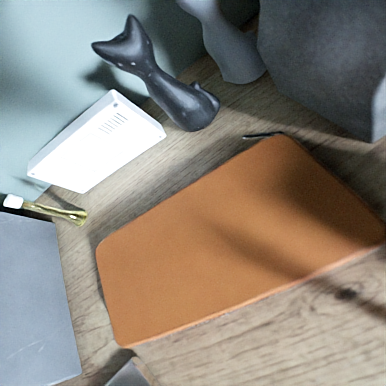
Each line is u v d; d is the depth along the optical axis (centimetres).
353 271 12.4
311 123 17.1
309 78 13.8
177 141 23.8
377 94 10.3
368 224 11.1
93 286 22.1
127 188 24.9
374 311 11.2
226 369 13.6
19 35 19.8
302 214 12.9
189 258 15.4
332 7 9.9
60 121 28.1
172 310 14.6
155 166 24.0
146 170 24.5
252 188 15.1
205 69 26.4
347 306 11.9
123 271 17.9
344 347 11.2
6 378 14.9
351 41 10.0
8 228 24.1
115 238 19.7
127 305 16.5
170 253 16.3
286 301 13.5
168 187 21.9
